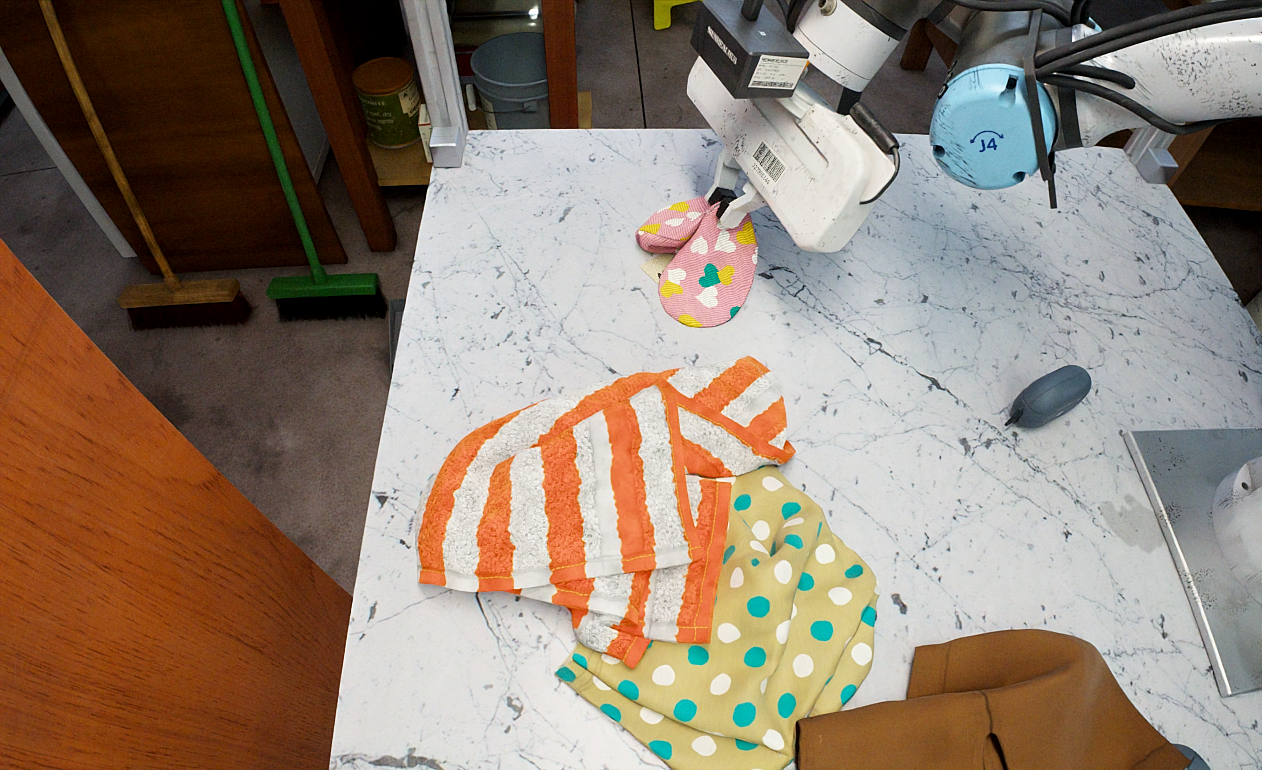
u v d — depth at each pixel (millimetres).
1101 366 535
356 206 1674
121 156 1432
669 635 393
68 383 302
